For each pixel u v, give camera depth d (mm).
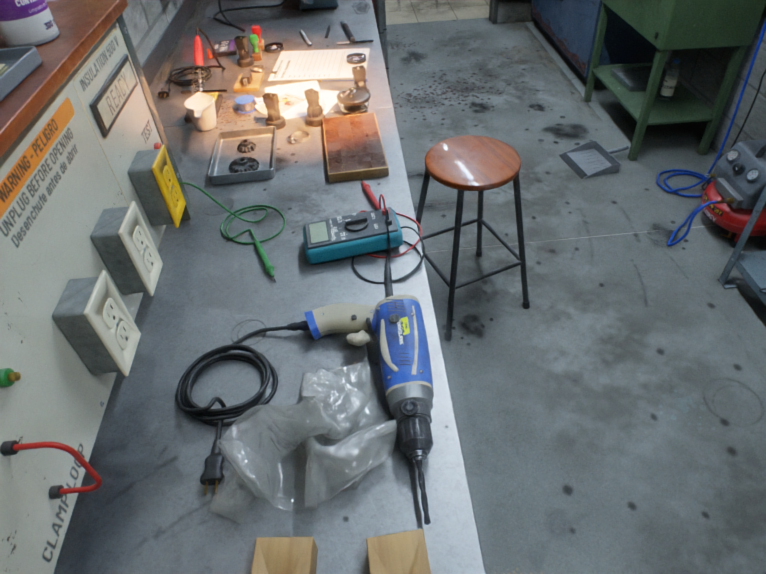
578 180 2726
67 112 656
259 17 1968
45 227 590
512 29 4267
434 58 3898
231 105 1456
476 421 1764
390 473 689
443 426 735
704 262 2263
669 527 1495
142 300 930
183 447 725
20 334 531
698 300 2109
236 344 828
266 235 1046
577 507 1549
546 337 2005
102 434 743
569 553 1459
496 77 3631
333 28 1852
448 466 693
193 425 749
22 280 542
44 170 597
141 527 648
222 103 1467
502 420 1763
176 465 706
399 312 794
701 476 1597
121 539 639
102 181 732
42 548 527
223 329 875
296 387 789
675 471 1613
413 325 778
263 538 598
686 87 3069
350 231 971
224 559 619
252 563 580
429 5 4759
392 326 779
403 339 760
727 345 1945
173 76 1615
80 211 668
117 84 791
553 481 1608
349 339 810
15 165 546
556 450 1679
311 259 961
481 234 2228
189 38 1845
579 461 1650
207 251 1018
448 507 655
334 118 1330
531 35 4159
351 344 843
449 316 1946
